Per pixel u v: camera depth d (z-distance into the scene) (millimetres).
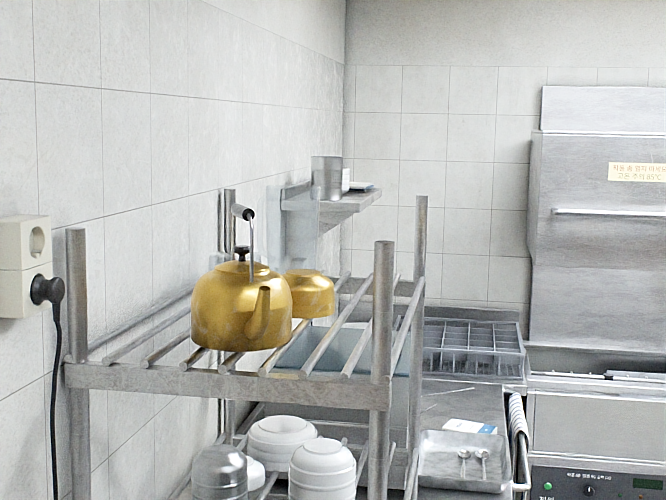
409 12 3546
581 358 3601
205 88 1804
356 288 1912
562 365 3618
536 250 2936
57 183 1185
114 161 1368
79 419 1222
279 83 2465
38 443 1165
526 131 3537
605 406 2964
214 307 1226
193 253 1774
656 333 3516
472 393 2878
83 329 1207
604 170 2862
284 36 2501
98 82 1298
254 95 2198
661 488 2964
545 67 3489
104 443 1378
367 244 3715
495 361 3048
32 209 1121
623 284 3510
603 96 3418
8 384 1082
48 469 1196
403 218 3673
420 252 1873
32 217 1059
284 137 2559
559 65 3479
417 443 1941
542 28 3469
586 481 3004
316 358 1224
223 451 1563
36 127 1122
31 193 1117
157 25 1523
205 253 1853
